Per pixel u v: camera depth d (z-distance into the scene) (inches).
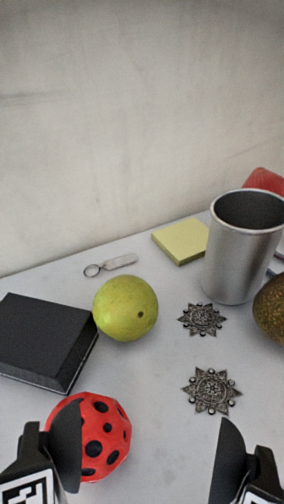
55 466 4.34
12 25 9.11
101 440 7.35
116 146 13.11
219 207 11.13
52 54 9.98
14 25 9.13
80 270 14.92
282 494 3.50
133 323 10.24
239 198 11.16
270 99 14.53
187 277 14.03
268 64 13.23
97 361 11.51
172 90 12.37
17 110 10.71
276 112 15.21
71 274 14.79
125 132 12.83
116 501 8.52
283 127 16.08
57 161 12.55
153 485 8.70
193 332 11.95
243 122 14.85
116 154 13.38
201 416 9.86
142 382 10.81
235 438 4.50
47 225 14.55
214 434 9.47
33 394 10.84
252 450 9.09
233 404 9.92
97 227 15.85
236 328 11.98
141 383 10.78
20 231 14.20
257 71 13.26
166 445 9.38
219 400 10.07
